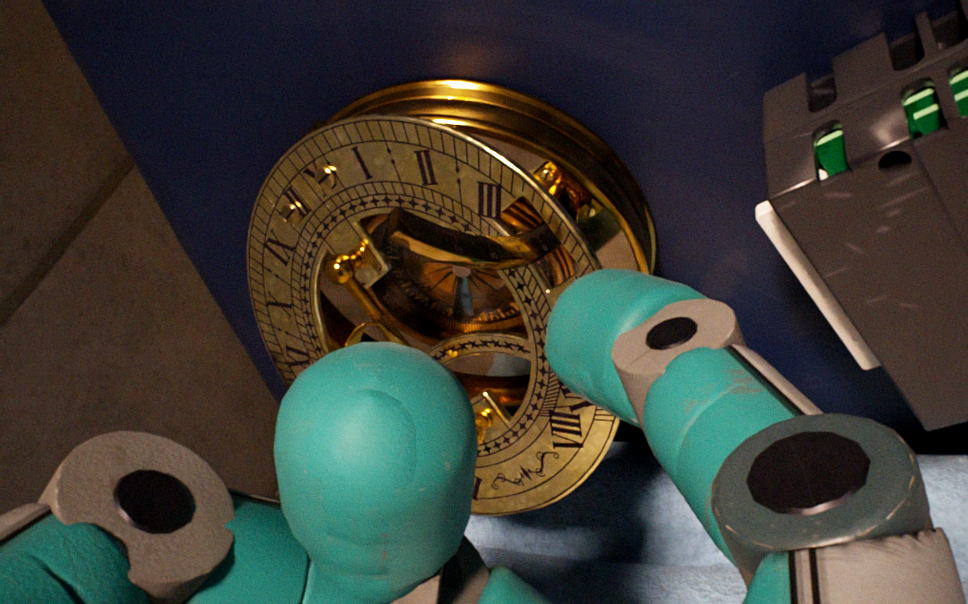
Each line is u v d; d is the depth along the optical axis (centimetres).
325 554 10.8
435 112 19.1
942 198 15.7
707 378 11.9
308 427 10.1
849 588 8.0
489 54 19.5
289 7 19.7
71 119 36.4
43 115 35.0
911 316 17.7
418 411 10.2
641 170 20.8
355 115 20.3
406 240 14.9
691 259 22.5
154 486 10.3
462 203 18.2
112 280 38.5
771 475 9.6
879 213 16.1
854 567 8.2
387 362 10.6
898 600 7.9
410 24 19.3
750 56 18.4
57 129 35.7
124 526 9.7
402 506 10.1
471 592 12.5
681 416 11.7
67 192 36.1
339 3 19.4
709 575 23.5
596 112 19.9
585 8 18.3
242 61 21.0
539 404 19.6
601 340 14.3
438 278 23.2
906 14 17.3
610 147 20.4
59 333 35.5
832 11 17.5
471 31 19.1
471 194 18.0
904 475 8.9
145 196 40.8
